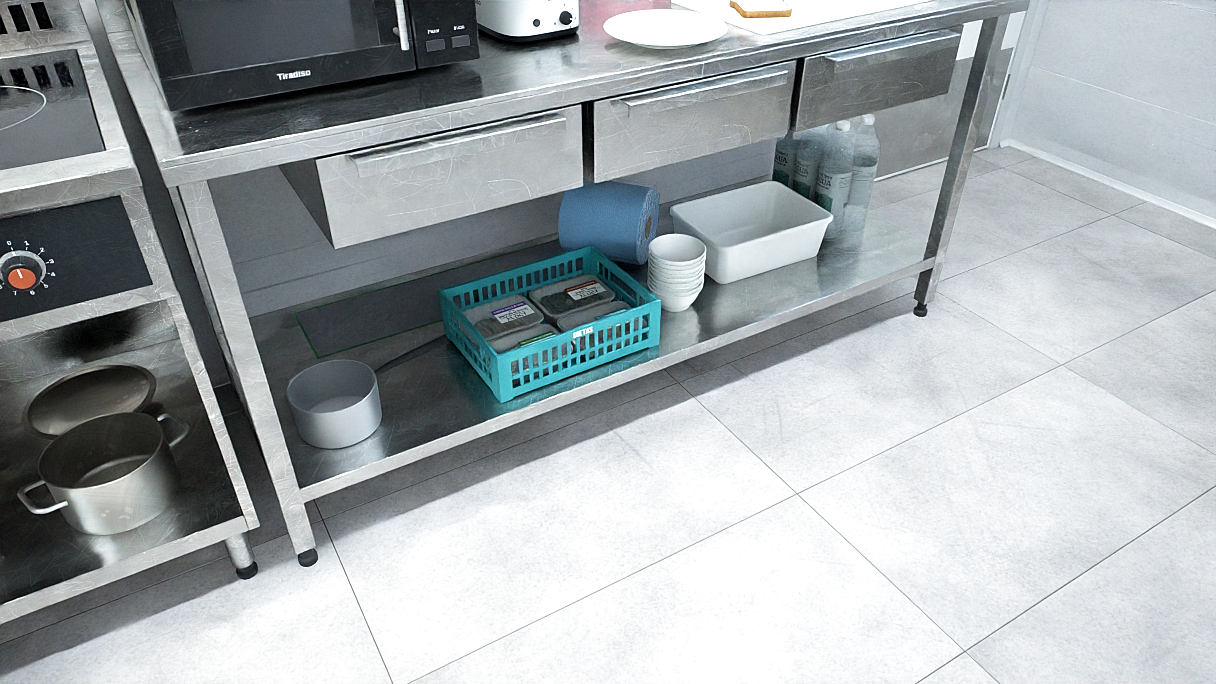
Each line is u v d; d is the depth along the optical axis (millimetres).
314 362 1874
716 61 1516
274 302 2110
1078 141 3143
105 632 1543
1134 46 2873
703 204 2277
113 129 1212
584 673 1477
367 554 1690
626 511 1785
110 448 1600
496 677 1470
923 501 1809
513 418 1749
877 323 2356
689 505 1799
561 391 1793
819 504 1802
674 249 2041
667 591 1618
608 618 1569
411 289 2120
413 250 2240
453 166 1356
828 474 1875
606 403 2073
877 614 1576
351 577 1644
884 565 1669
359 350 1911
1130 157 2996
